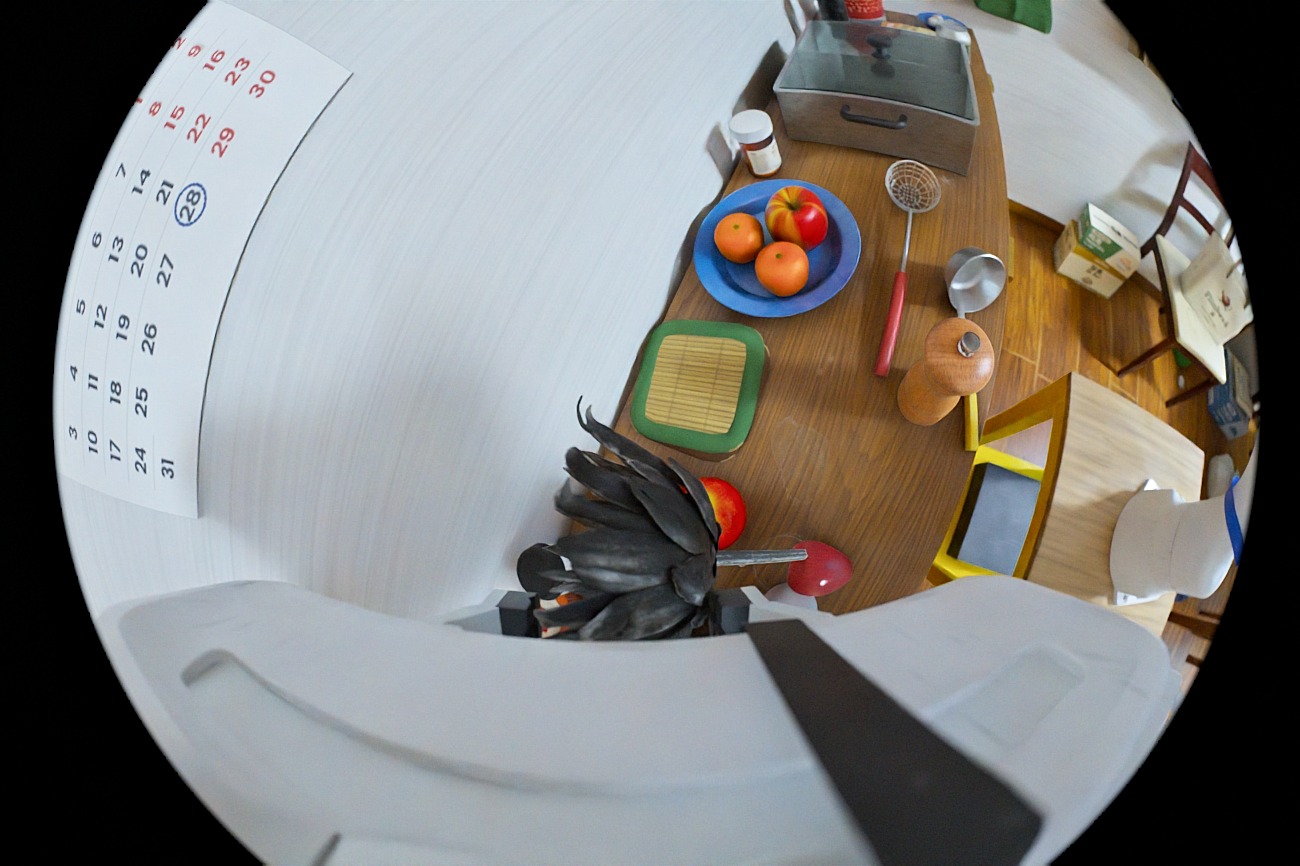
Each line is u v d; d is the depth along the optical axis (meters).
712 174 0.479
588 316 0.398
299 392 0.178
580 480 0.099
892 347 0.339
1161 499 0.127
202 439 0.113
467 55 0.168
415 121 0.171
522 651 0.055
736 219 0.410
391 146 0.168
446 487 0.317
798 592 0.318
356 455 0.230
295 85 0.083
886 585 0.306
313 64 0.084
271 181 0.107
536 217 0.295
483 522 0.370
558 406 0.410
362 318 0.205
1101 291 0.640
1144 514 0.152
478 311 0.287
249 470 0.150
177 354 0.084
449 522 0.331
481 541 0.376
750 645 0.058
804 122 0.413
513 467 0.384
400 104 0.155
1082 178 0.478
